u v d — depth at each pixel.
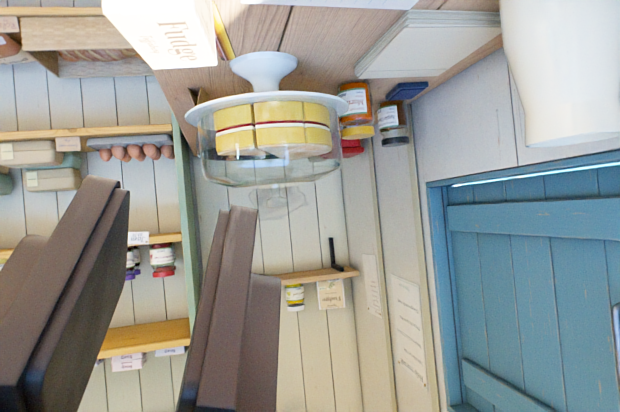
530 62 0.471
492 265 0.909
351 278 1.792
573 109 0.450
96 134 1.320
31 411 0.058
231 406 0.056
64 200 1.579
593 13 0.434
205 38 0.298
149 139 1.381
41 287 0.060
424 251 1.097
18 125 1.556
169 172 1.657
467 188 0.975
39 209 1.562
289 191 1.754
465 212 0.965
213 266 0.073
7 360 0.052
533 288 0.793
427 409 1.175
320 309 1.670
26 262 0.071
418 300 1.165
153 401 1.621
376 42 0.663
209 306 0.067
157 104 1.656
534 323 0.799
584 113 0.443
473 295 0.990
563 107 0.456
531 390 0.824
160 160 1.652
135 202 1.629
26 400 0.056
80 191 0.074
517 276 0.834
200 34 0.289
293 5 0.528
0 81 1.549
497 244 0.886
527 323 0.818
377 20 0.586
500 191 0.861
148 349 1.334
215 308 0.066
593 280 0.661
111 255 0.078
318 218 1.775
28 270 0.070
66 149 1.321
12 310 0.057
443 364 1.064
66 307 0.061
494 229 0.867
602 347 0.656
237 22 0.553
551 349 0.762
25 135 1.278
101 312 0.080
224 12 0.522
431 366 1.109
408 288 1.223
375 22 0.591
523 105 0.503
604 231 0.616
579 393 0.708
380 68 0.725
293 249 1.750
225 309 0.066
